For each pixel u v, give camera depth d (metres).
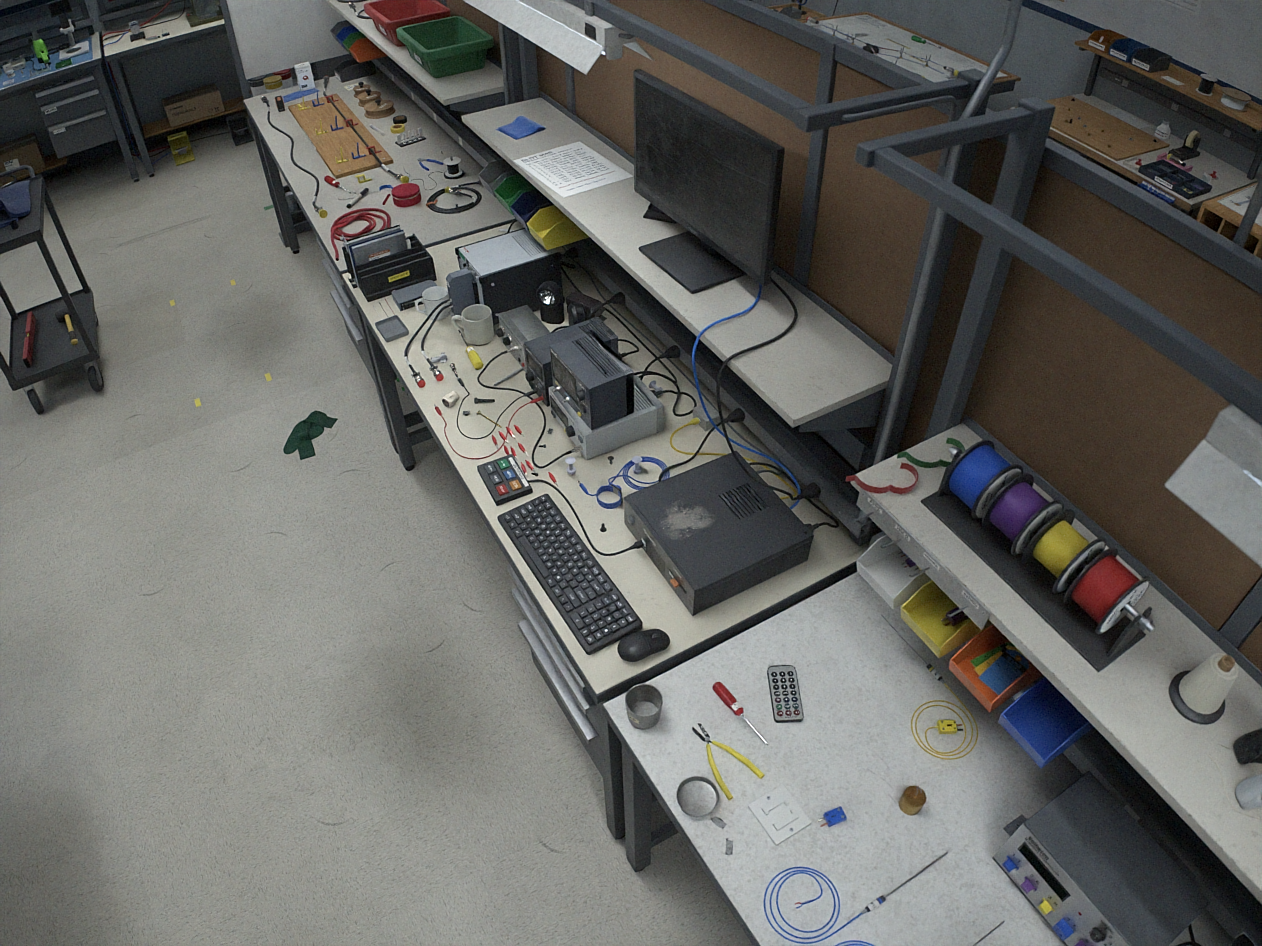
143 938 2.100
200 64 5.707
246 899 2.203
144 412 3.661
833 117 1.100
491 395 2.322
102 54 5.229
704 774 1.563
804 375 1.651
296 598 2.948
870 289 1.675
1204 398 1.109
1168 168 3.434
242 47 3.843
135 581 2.990
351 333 3.148
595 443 2.115
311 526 3.185
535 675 2.740
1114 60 3.623
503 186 2.598
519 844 2.346
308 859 2.296
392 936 2.153
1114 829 1.291
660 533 1.852
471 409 2.282
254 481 3.353
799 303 1.823
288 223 4.444
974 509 1.310
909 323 1.477
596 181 2.224
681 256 1.933
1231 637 1.182
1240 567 1.142
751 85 1.164
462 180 3.228
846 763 1.574
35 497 3.289
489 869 2.294
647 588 1.868
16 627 2.827
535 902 2.230
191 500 3.279
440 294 2.584
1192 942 1.279
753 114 1.782
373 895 2.231
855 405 1.638
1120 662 1.188
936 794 1.524
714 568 1.785
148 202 5.130
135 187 5.303
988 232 0.902
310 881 2.251
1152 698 1.143
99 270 4.555
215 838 2.325
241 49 3.846
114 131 5.072
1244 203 3.128
